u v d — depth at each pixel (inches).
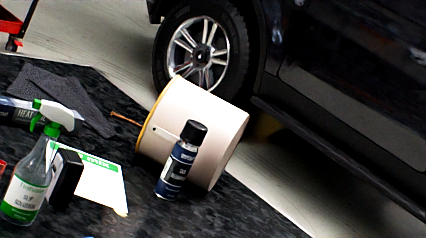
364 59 223.55
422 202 215.53
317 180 259.70
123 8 342.78
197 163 112.74
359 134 224.31
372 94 221.92
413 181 216.07
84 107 123.50
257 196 123.00
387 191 217.09
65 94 125.38
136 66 283.73
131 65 282.44
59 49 266.33
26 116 110.01
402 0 219.91
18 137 107.25
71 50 270.30
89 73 139.03
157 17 265.91
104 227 96.22
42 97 121.42
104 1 339.99
